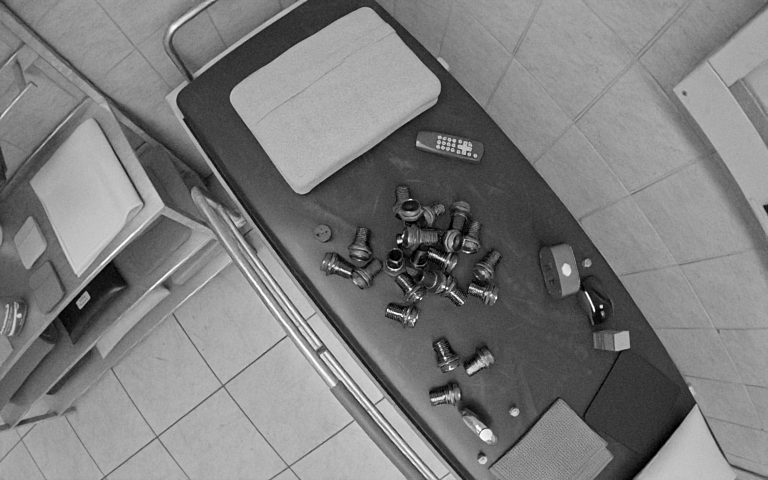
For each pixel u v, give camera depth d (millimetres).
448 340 960
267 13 1219
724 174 608
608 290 977
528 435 913
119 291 1235
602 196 1021
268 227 993
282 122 940
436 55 1269
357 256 975
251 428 1686
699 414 872
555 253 896
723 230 684
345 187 1006
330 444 1681
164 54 1060
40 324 894
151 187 947
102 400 1685
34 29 660
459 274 981
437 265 984
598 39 687
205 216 771
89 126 935
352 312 966
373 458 1674
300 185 931
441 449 930
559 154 1076
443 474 1664
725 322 816
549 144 1088
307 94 950
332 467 1666
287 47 1063
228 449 1669
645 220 915
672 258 897
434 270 942
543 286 978
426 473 860
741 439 957
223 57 1059
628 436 916
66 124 954
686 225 786
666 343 1139
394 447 716
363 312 967
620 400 930
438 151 999
